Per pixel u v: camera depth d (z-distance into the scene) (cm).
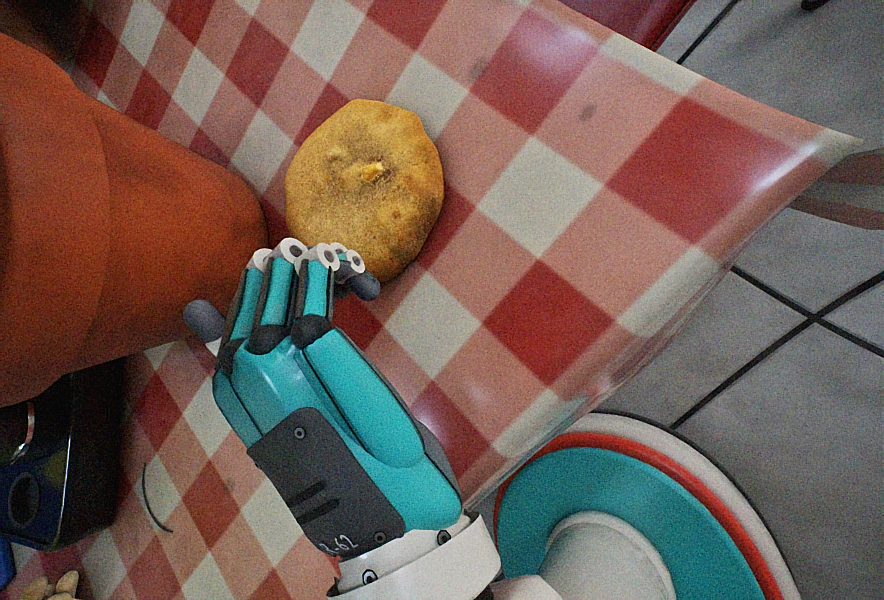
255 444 12.7
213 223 22.5
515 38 19.6
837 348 72.8
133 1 32.8
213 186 23.3
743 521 70.3
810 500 74.4
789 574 69.7
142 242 18.9
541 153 18.9
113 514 32.7
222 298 24.2
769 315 76.1
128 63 33.2
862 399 71.9
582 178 18.2
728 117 16.0
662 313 17.3
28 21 32.8
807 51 75.5
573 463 75.3
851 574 73.4
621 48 17.6
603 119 17.8
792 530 75.4
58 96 16.9
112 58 34.1
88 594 33.8
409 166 20.5
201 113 29.5
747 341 77.3
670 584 66.9
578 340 18.1
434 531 11.7
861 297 71.9
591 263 17.9
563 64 18.6
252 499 26.7
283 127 26.0
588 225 18.0
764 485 76.5
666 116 16.9
